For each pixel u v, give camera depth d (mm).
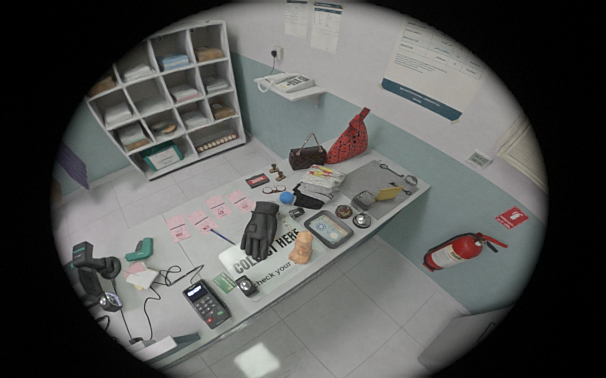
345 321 1458
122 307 671
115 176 2181
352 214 983
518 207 811
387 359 1294
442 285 1527
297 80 1247
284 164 1169
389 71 916
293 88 1221
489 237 921
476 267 1179
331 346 1349
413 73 841
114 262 757
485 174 865
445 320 1462
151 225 892
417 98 903
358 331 1416
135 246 826
